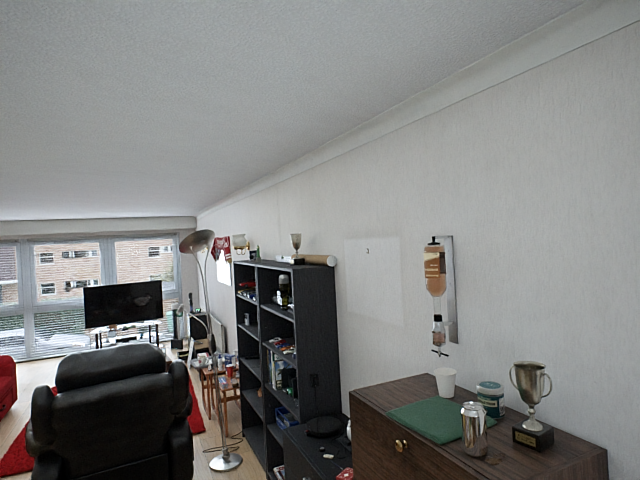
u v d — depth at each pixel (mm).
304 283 2479
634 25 998
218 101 1610
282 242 3441
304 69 1349
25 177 3004
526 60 1258
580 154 1133
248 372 3937
